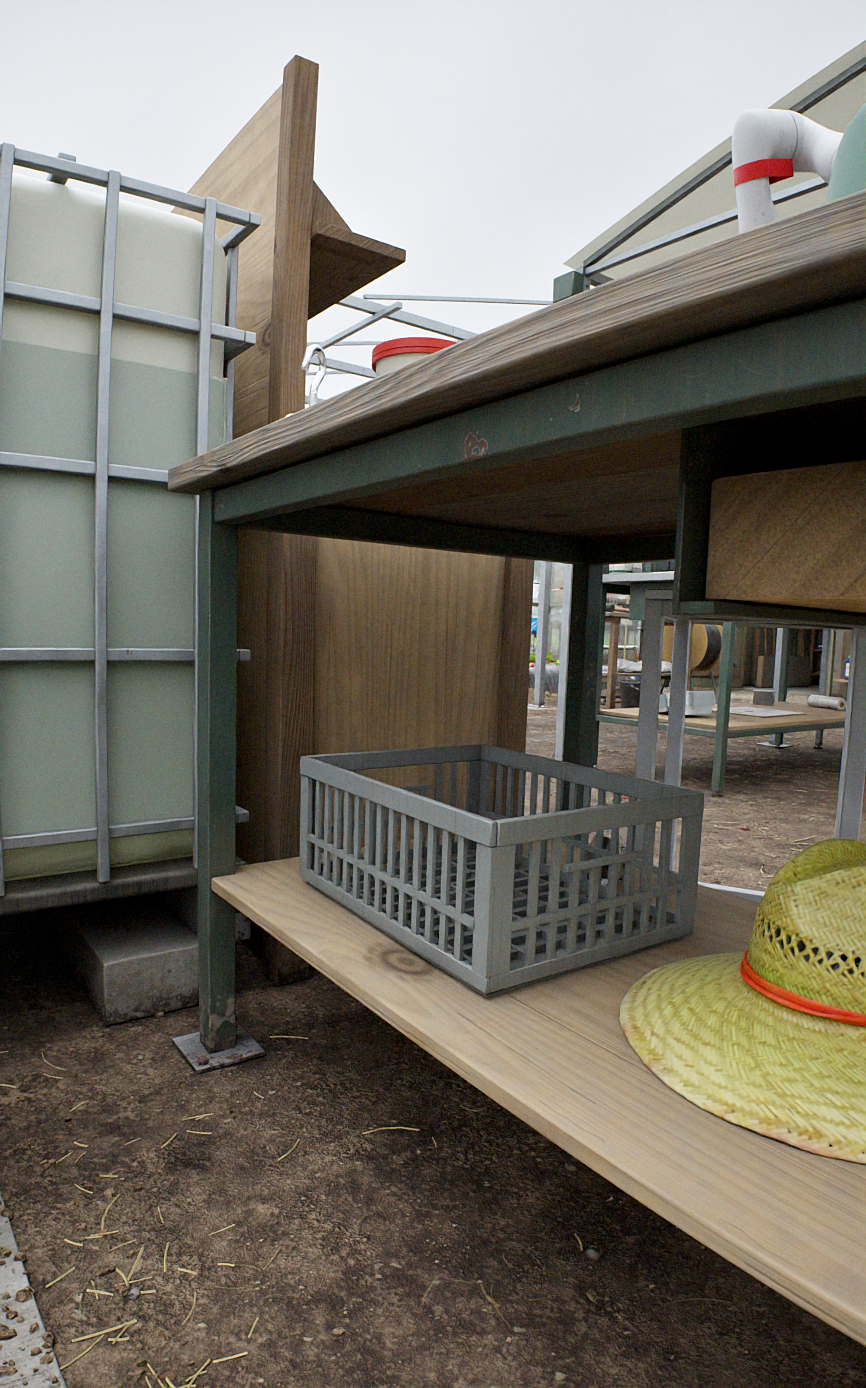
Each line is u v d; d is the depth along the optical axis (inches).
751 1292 27.25
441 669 58.41
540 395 21.20
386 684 55.70
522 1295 27.34
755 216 44.78
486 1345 25.05
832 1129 20.47
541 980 30.80
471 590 59.30
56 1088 39.06
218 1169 33.91
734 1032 24.60
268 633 51.30
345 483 29.50
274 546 50.15
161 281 43.05
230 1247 29.20
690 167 111.03
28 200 38.48
